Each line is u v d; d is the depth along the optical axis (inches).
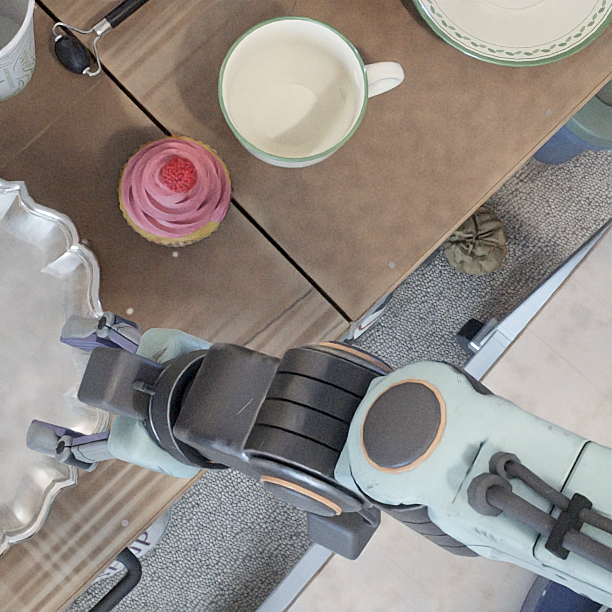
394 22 38.21
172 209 35.05
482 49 37.47
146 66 37.78
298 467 20.67
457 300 66.88
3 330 36.03
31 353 35.98
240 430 22.15
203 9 38.06
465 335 64.37
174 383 23.57
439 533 19.70
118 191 36.17
